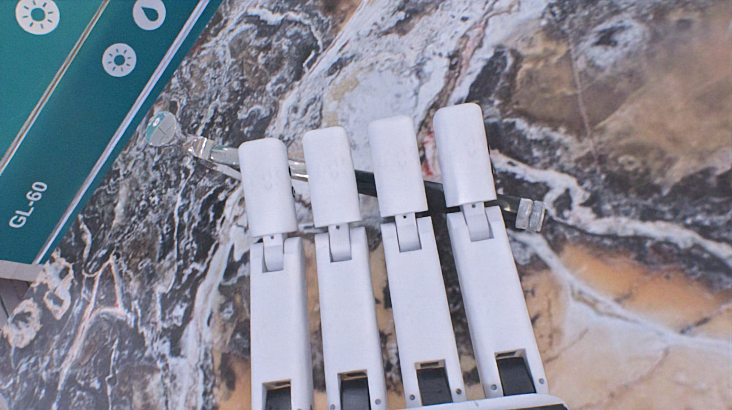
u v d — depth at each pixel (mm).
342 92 263
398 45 253
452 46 236
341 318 129
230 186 286
